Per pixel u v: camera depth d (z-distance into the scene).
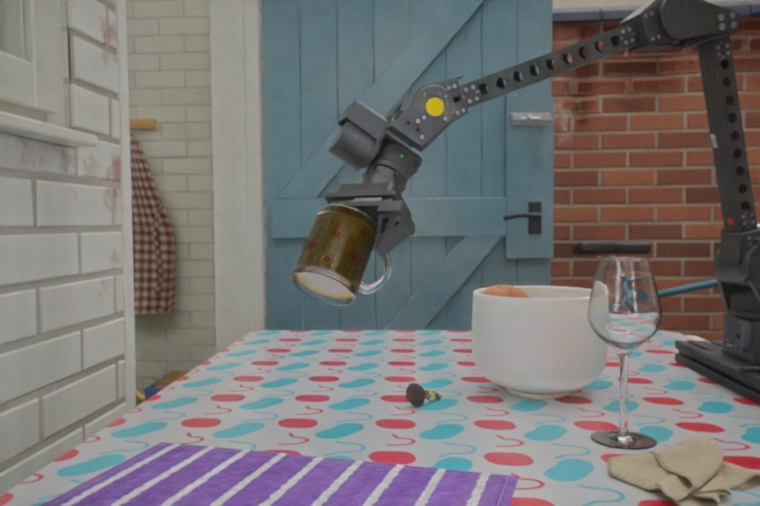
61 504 0.651
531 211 2.142
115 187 1.184
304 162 2.101
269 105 2.085
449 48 2.124
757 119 2.800
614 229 2.869
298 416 0.951
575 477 0.718
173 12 2.987
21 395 0.917
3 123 0.823
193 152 3.008
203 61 2.986
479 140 2.145
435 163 2.137
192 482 0.702
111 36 1.169
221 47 2.116
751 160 2.809
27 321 0.928
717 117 1.053
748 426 0.895
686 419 0.926
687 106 2.821
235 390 1.103
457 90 0.917
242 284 2.133
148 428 0.902
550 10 2.147
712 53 1.036
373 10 2.101
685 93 2.822
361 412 0.968
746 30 2.788
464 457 0.780
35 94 0.947
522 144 2.137
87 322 1.090
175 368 3.060
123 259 1.209
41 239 0.960
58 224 1.003
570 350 0.979
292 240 2.109
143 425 0.916
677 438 0.846
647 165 2.845
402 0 2.105
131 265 1.233
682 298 2.860
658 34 0.990
